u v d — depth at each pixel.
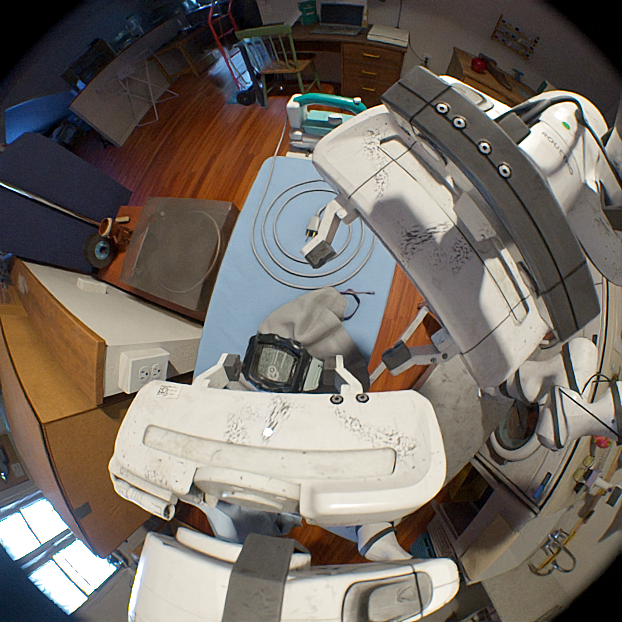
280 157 0.464
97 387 0.247
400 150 0.108
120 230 0.704
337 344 0.428
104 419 0.282
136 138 1.620
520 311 0.101
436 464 0.077
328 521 0.074
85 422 0.230
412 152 0.106
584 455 0.285
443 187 0.105
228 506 0.297
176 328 0.591
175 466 0.082
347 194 0.122
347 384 0.147
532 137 0.057
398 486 0.071
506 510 0.498
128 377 0.301
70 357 0.252
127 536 0.258
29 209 0.328
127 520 0.283
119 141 1.568
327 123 0.397
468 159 0.054
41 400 0.163
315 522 0.079
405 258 0.118
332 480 0.082
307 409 0.119
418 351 0.138
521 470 0.572
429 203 0.108
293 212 0.452
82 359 0.246
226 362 0.168
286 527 0.382
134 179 1.548
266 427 0.109
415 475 0.076
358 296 0.432
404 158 0.109
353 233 0.439
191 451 0.094
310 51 1.066
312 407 0.120
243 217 0.462
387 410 0.115
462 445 0.571
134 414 0.106
